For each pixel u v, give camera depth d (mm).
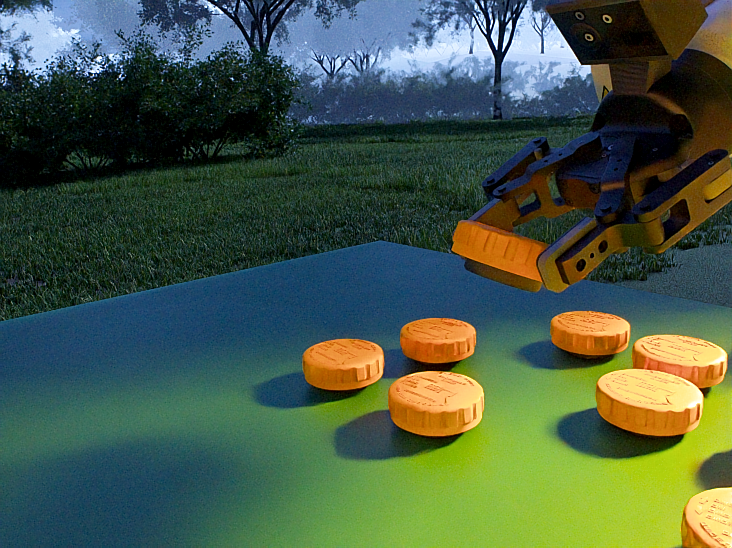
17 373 548
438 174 8158
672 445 388
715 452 379
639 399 393
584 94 33828
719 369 448
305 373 485
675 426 382
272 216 5779
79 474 386
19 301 3466
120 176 10296
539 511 331
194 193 7706
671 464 368
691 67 354
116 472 386
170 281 3725
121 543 321
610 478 357
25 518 345
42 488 373
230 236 4899
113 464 396
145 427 441
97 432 437
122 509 349
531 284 330
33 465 399
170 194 7937
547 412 437
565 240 312
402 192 7171
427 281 779
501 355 539
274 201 6754
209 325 651
